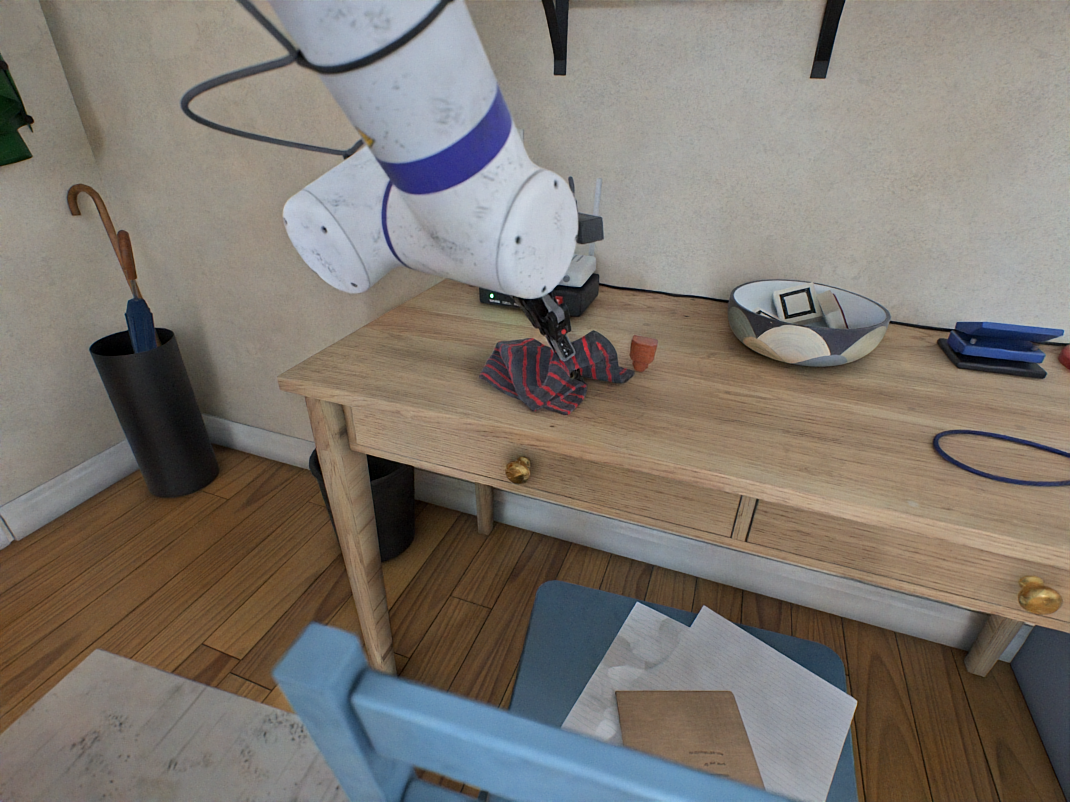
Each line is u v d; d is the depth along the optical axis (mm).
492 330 940
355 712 250
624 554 1504
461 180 367
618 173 1070
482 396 741
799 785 606
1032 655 1173
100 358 1455
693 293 1126
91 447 1676
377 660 1116
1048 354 889
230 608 1340
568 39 994
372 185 471
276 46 1196
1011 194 877
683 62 949
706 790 207
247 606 1346
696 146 1001
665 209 1070
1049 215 872
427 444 788
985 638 1179
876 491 578
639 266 1140
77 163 1501
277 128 1289
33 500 1543
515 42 1027
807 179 965
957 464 617
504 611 1345
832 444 653
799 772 618
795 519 635
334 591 1390
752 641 757
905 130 886
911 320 1009
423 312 1009
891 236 960
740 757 626
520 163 393
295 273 1473
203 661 1217
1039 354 809
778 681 712
